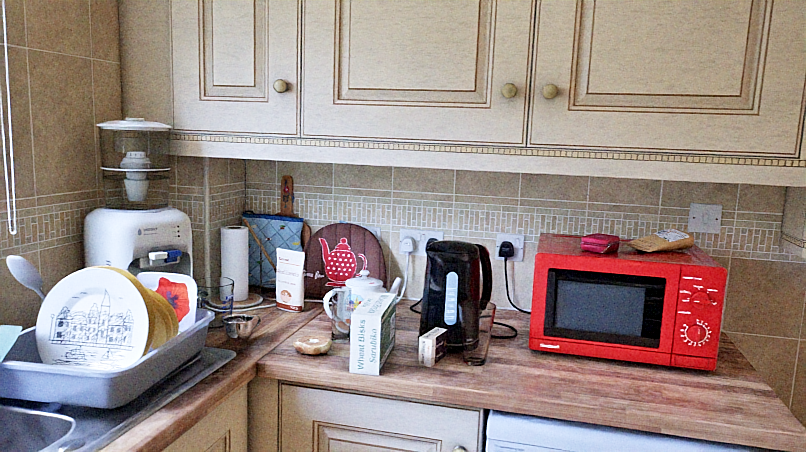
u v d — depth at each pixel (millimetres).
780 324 1839
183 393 1315
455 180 2010
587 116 1503
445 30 1556
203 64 1731
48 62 1585
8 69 1473
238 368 1458
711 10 1408
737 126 1428
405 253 2076
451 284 1577
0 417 1243
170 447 1234
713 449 1289
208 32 1720
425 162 1617
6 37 1461
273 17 1658
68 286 1325
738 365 1597
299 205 2155
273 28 1662
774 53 1390
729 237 1838
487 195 1992
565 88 1506
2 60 1455
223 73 1717
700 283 1486
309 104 1669
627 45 1460
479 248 1663
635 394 1393
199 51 1725
